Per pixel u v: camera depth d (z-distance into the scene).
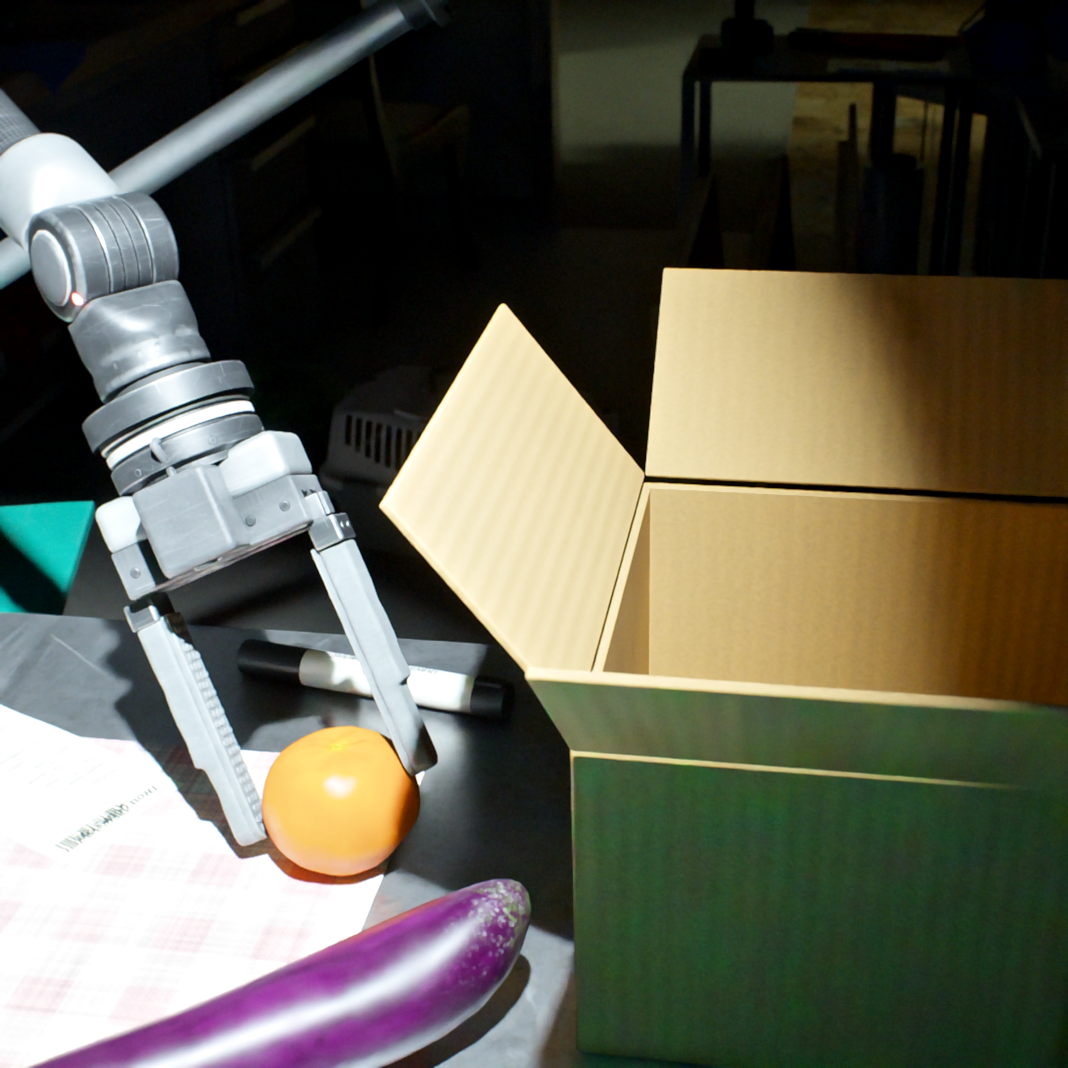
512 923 0.564
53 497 3.149
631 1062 0.566
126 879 0.660
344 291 4.262
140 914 0.640
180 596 2.775
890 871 0.513
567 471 0.615
